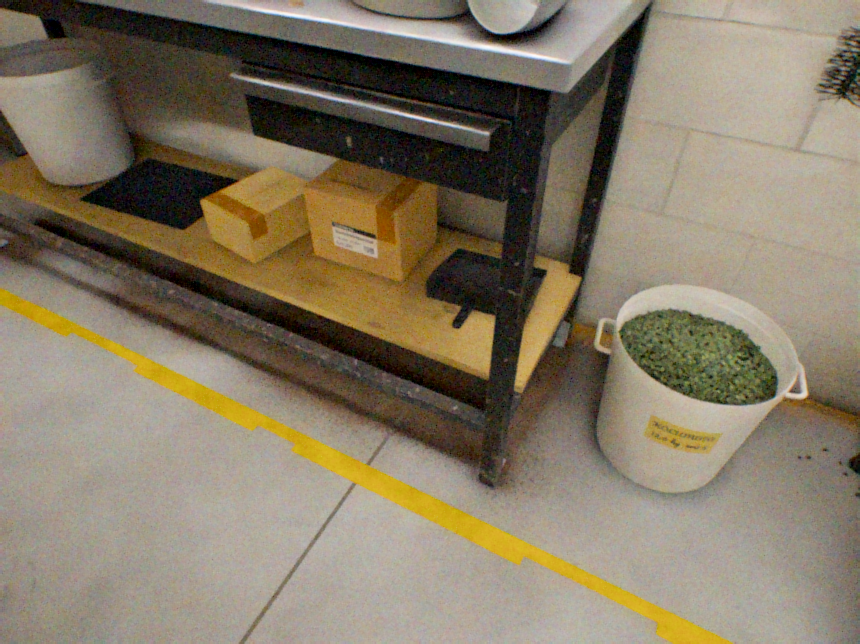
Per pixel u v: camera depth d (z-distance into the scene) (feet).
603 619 3.375
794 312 4.190
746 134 3.615
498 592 3.489
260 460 4.180
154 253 6.058
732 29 3.311
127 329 5.200
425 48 2.118
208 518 3.846
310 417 4.467
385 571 3.584
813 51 3.194
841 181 3.523
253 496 3.966
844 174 3.492
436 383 4.724
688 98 3.647
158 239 5.000
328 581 3.538
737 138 3.654
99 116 5.415
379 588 3.507
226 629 3.336
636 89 3.763
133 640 3.293
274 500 3.943
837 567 3.601
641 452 3.773
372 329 4.168
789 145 3.538
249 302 5.475
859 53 3.104
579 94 3.024
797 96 3.360
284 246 4.922
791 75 3.311
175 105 6.062
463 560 3.635
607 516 3.855
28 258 5.994
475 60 2.054
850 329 4.069
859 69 2.976
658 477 3.857
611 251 4.612
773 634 3.315
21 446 4.270
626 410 3.680
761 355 3.739
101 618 3.380
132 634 3.316
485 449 3.747
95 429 4.384
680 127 3.777
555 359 4.923
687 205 4.079
